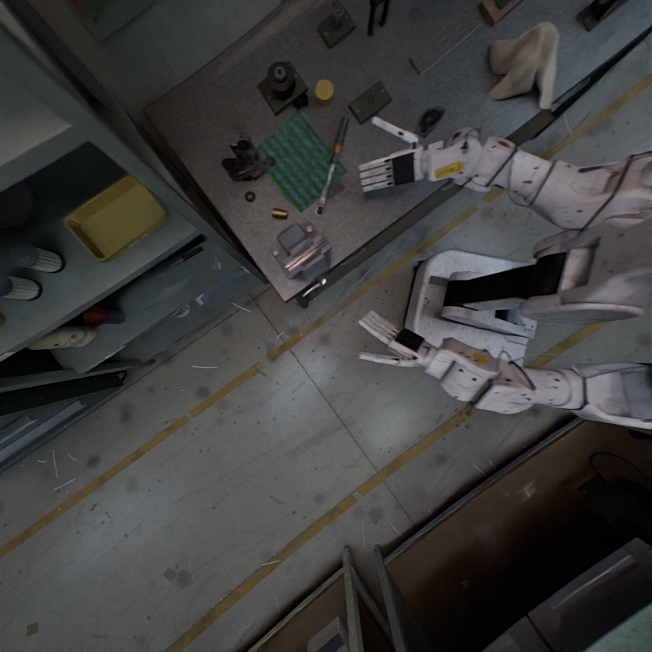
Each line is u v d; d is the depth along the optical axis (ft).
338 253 2.960
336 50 3.032
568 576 4.943
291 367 5.598
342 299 5.642
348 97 3.016
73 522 5.518
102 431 5.571
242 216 2.978
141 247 2.704
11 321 2.683
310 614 4.933
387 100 2.973
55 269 2.658
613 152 5.717
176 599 5.462
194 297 4.031
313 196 2.966
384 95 2.974
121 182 2.625
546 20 3.028
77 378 4.065
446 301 3.949
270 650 4.920
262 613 5.446
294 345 5.613
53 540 5.510
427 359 2.028
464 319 3.947
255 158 2.946
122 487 5.534
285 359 5.604
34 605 5.477
